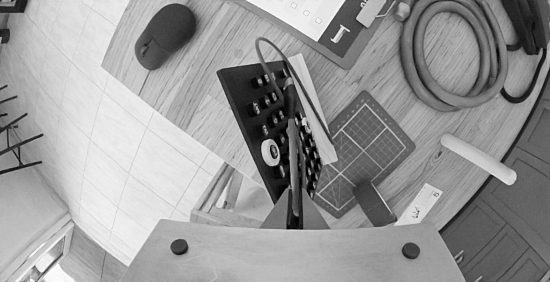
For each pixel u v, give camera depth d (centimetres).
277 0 24.8
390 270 5.1
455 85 26.4
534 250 49.1
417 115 28.5
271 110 17.8
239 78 14.3
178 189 125.6
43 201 128.2
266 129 14.9
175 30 24.0
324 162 28.9
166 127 113.0
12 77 109.9
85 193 137.8
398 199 33.2
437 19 23.7
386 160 30.9
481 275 71.5
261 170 14.3
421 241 5.8
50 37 97.9
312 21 25.4
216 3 25.7
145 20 26.8
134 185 128.4
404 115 28.7
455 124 28.3
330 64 27.4
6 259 64.4
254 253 6.2
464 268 83.9
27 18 91.6
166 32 23.8
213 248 6.3
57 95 112.0
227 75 13.0
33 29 95.3
